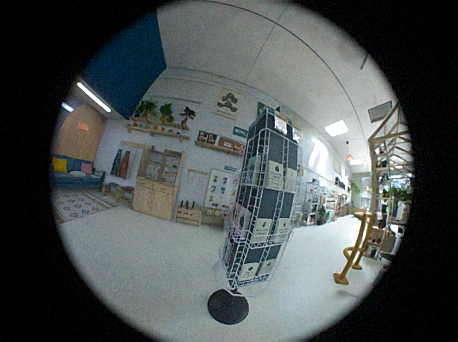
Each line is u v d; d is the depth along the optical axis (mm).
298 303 357
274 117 472
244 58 1931
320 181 4034
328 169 4462
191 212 2035
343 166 5784
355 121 2196
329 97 2109
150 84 1987
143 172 1938
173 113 2301
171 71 2248
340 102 1980
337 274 511
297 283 640
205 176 2486
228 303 425
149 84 1943
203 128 2534
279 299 468
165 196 1877
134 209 1638
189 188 2354
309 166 3746
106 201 1240
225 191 2581
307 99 2757
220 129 2669
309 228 2722
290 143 491
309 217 3058
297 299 411
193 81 2481
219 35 1189
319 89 2057
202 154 2495
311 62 1306
